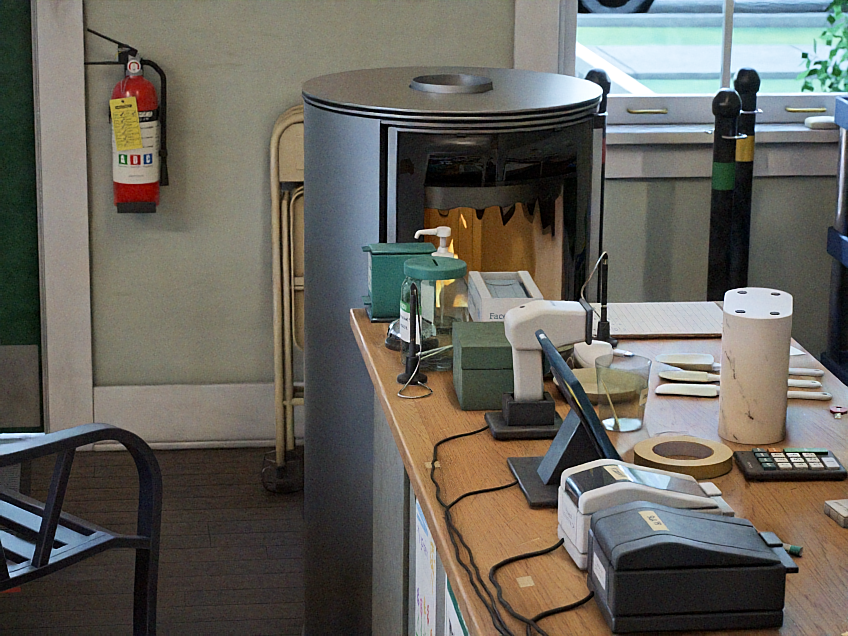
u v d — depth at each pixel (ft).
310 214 13.078
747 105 16.911
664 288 18.002
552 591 8.161
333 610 13.410
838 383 10.910
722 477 9.471
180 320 17.551
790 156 17.792
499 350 10.314
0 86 17.240
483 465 9.591
